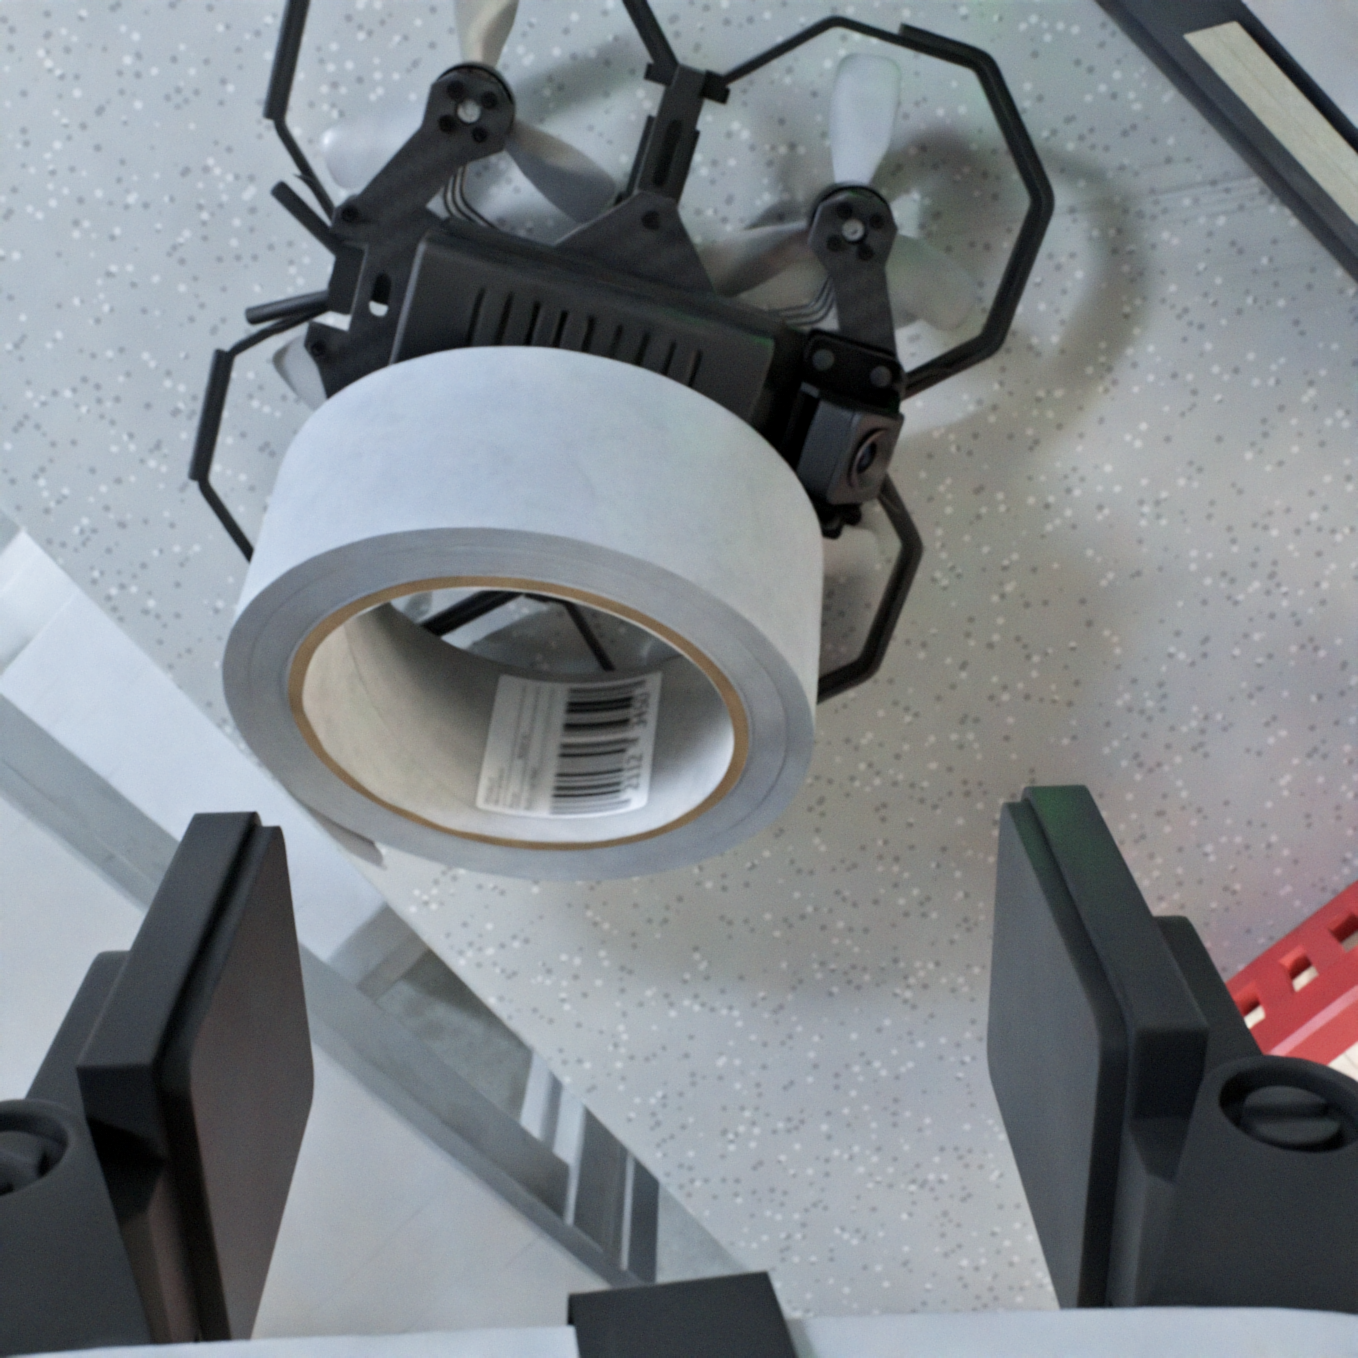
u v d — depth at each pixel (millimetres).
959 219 382
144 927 139
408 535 299
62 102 375
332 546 304
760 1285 96
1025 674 411
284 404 393
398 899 427
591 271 343
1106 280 385
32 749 561
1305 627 408
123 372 392
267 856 153
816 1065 440
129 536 402
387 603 383
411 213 347
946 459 397
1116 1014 129
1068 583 405
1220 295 386
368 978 1290
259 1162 146
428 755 375
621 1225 617
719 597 306
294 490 326
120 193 381
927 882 426
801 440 367
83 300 387
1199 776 418
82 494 399
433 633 395
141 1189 123
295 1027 162
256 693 338
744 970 432
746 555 316
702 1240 1510
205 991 133
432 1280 574
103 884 534
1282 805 420
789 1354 90
